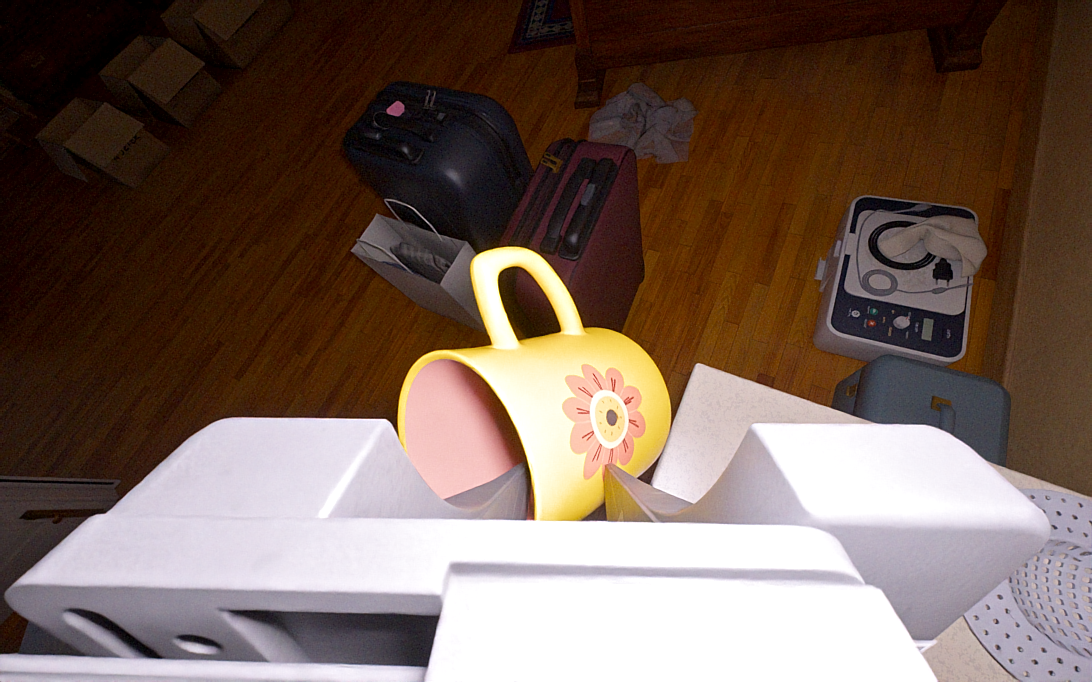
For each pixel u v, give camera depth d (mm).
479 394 197
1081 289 715
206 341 1536
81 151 1897
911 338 815
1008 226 966
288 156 1900
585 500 140
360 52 2120
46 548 1228
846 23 1163
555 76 1641
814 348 983
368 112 875
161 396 1480
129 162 2084
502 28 1875
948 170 1075
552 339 173
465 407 193
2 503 1089
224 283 1646
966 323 802
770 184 1193
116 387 1561
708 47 1288
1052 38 1073
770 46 1254
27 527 1177
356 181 1695
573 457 131
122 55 2177
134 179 2119
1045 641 206
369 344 1333
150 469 1356
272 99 2157
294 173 1832
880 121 1185
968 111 1128
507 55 1781
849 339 848
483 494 91
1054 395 691
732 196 1210
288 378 1362
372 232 1075
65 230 2157
